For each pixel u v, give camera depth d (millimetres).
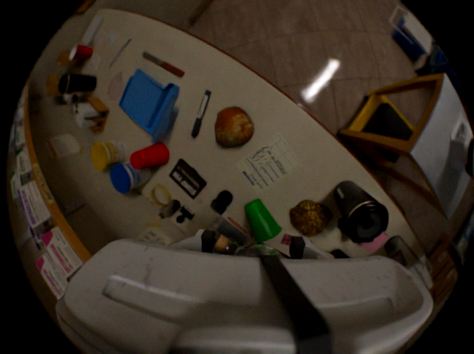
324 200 443
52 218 209
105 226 435
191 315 57
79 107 460
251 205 449
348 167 400
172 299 64
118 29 415
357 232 281
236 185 495
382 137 547
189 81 431
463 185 291
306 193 450
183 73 420
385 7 617
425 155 343
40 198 205
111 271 70
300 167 433
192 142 487
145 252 92
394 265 76
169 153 516
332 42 945
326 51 984
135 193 609
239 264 91
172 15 896
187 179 513
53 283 156
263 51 1097
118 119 533
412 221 1162
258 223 440
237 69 392
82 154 535
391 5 557
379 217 261
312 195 447
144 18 386
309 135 402
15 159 228
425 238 1151
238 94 413
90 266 67
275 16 973
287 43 1035
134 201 580
